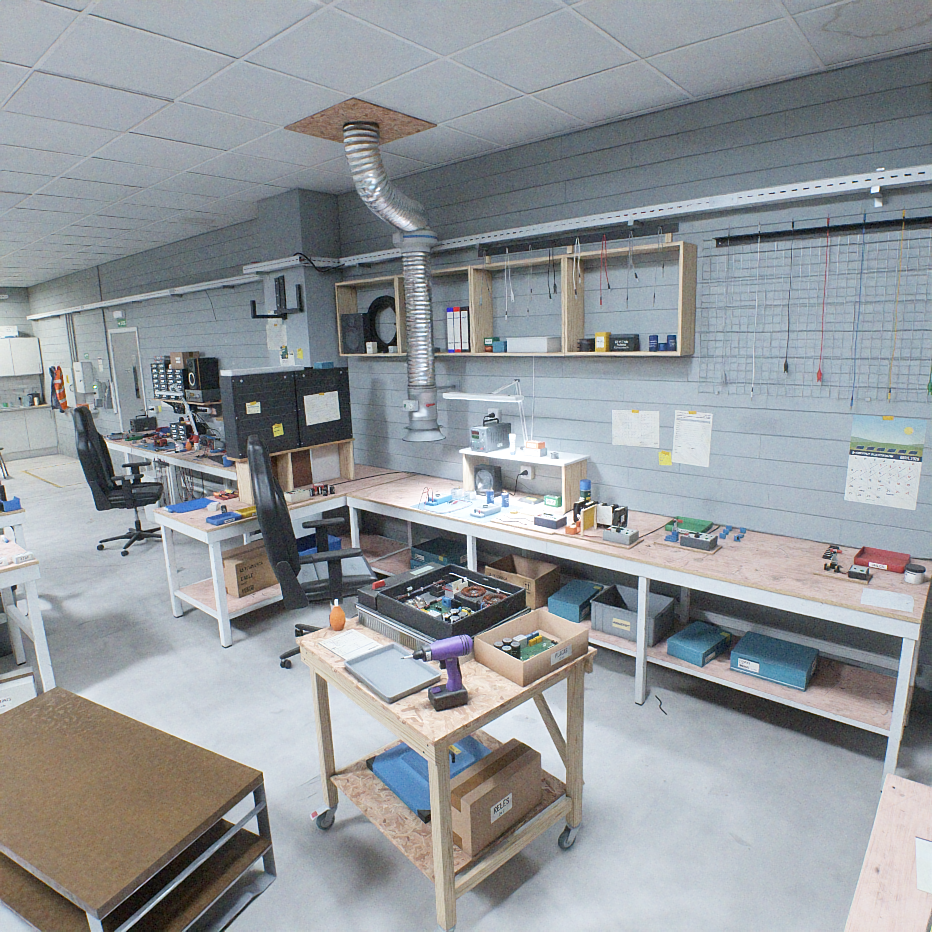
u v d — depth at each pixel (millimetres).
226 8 2064
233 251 6094
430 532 4910
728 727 2868
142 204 4958
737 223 3063
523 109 3178
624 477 3722
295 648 3551
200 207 5197
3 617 3505
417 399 4163
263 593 4102
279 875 2124
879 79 2570
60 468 9620
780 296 2994
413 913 1968
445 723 1693
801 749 2684
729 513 3342
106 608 4384
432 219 4353
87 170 3901
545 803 2125
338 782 2257
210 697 3247
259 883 2082
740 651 2936
